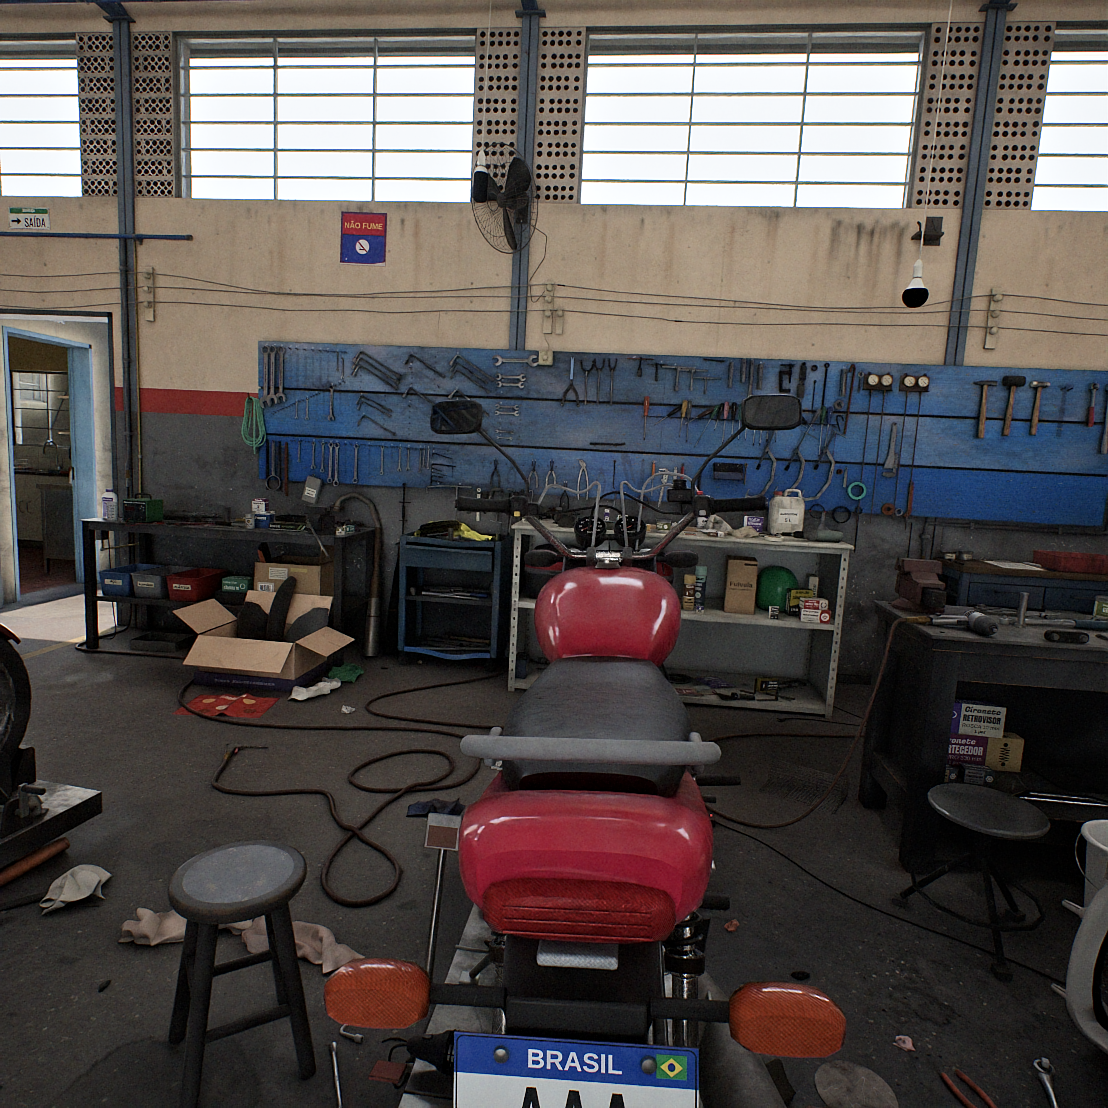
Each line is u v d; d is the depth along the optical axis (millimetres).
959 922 2207
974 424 4321
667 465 4554
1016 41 4129
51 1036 1620
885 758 2831
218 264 4769
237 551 5011
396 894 2202
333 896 2155
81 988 1765
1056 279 4223
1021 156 4190
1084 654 2300
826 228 4327
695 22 4264
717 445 4504
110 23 4648
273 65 4620
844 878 2414
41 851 2258
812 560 4443
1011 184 4190
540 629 1499
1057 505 4327
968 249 4234
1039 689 2854
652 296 4488
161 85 4693
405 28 4450
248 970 1854
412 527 4849
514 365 4581
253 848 1633
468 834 666
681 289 4463
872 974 1957
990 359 4317
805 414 4422
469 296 4564
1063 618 2739
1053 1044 1745
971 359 4329
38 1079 1511
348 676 4234
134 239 4756
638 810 674
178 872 1527
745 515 4594
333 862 2355
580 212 4472
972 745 2764
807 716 3991
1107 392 4218
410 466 4740
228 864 1567
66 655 4405
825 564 4299
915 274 3374
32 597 5900
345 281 4690
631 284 4493
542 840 631
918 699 2460
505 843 634
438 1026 1512
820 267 4358
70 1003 1717
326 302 4721
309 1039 1548
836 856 2550
